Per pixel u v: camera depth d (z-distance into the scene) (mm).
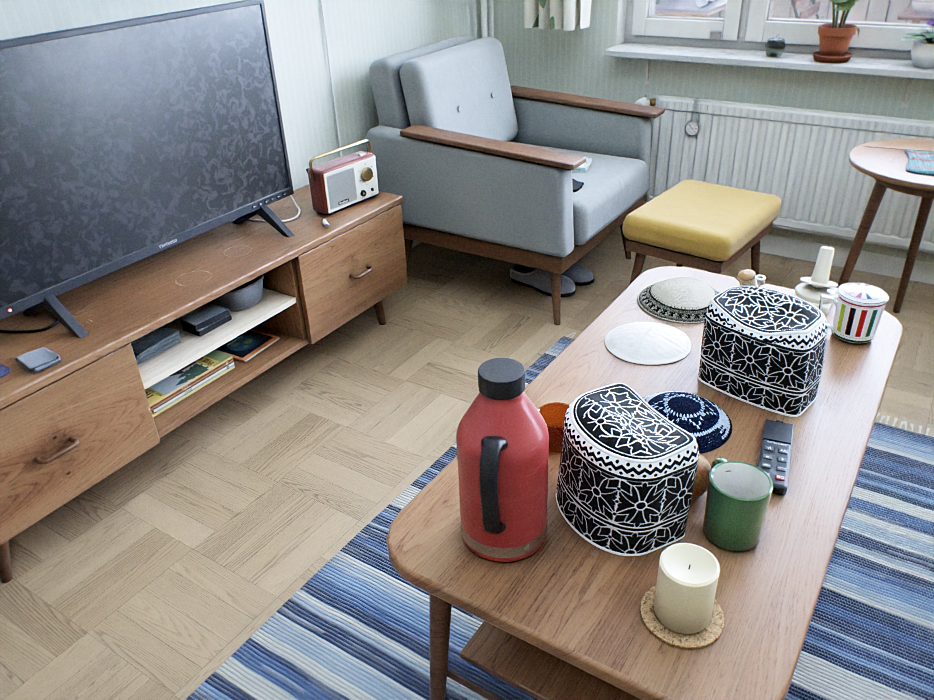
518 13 3183
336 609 1598
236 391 2334
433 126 2594
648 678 870
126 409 1779
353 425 2161
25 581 1703
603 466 981
